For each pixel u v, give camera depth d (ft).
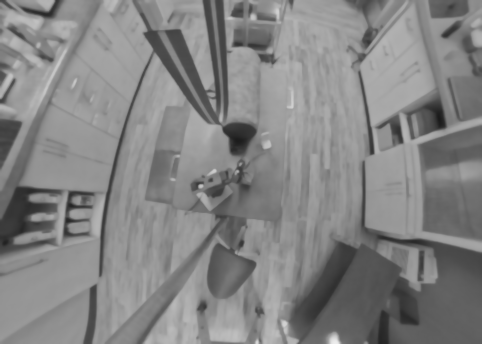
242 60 2.102
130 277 4.370
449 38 2.620
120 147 5.153
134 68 4.860
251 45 5.410
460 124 1.936
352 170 4.987
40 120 2.328
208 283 2.793
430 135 2.452
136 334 0.248
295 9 6.519
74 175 3.299
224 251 2.875
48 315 2.857
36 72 2.383
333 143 5.157
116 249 4.529
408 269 3.046
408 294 3.391
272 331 4.069
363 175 4.939
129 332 0.243
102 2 3.269
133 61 4.712
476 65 2.434
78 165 3.400
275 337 4.021
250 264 2.845
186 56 0.478
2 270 2.050
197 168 2.460
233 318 4.171
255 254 4.230
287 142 5.158
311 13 6.485
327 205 4.788
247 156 2.492
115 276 4.358
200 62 5.777
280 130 2.571
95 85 3.490
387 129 4.291
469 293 2.525
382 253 4.120
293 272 4.431
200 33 6.112
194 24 6.249
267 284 4.373
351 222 4.681
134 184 4.918
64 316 3.142
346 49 6.014
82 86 3.106
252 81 2.076
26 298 2.306
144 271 4.421
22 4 2.595
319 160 5.049
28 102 2.249
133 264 4.454
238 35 4.965
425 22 2.783
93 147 3.837
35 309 2.425
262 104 2.658
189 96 0.766
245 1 1.664
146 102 5.466
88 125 3.551
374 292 2.956
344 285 3.030
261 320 3.752
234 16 4.076
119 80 4.324
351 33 6.257
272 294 4.313
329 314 2.905
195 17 6.359
